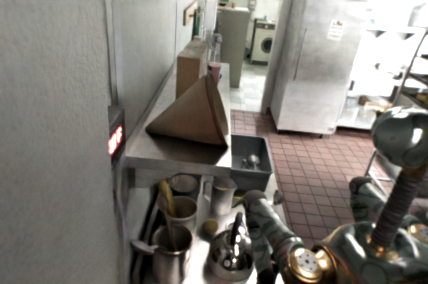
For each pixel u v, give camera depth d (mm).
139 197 1063
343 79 3791
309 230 2712
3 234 204
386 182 3529
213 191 1404
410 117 612
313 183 3348
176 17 1462
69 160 285
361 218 1027
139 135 917
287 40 4102
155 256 1059
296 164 3659
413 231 844
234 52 5628
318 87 3847
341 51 3638
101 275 423
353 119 4258
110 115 599
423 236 832
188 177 1423
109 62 627
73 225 311
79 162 307
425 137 587
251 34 7942
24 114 211
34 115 222
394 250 751
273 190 1663
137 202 1040
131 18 750
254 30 7534
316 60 3695
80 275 346
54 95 246
